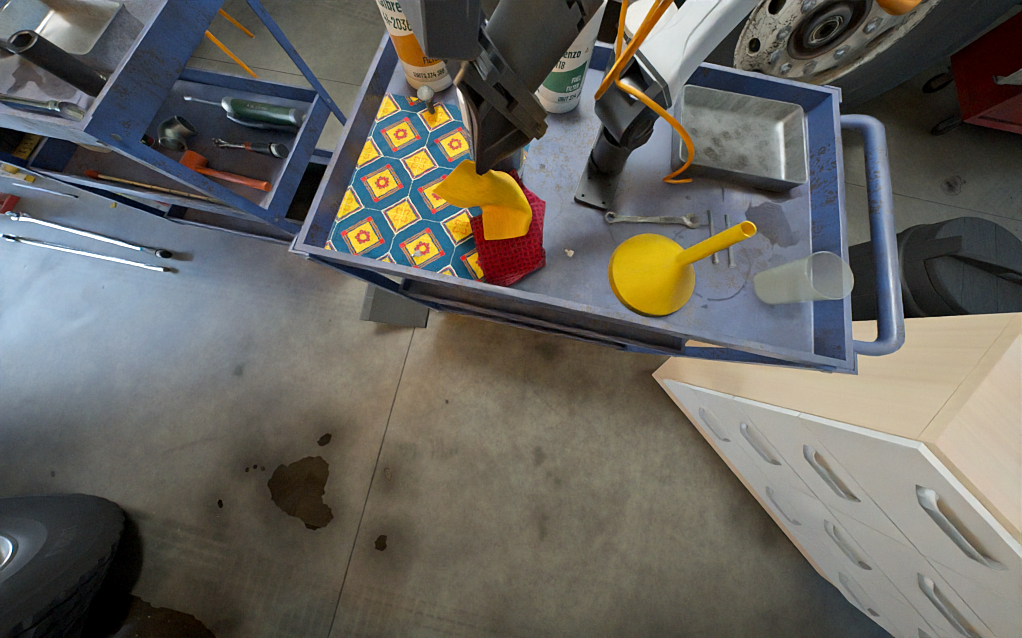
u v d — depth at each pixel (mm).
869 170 403
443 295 728
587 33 327
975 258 715
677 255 310
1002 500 358
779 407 600
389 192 410
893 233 367
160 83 481
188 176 547
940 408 400
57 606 735
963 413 382
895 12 122
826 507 672
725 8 220
